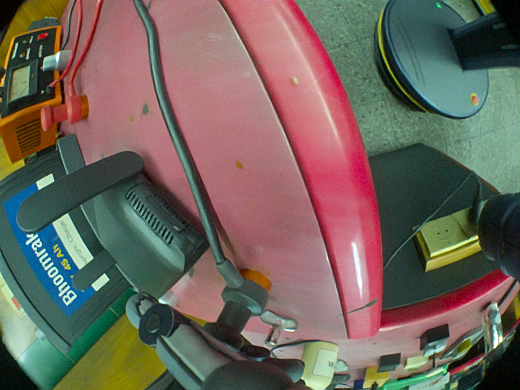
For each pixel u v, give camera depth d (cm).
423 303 15.7
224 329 7.6
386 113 68.0
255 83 6.8
